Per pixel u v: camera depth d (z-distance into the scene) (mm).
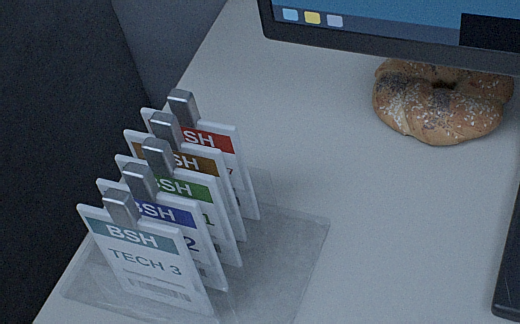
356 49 432
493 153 517
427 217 493
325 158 535
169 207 411
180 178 420
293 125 559
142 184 397
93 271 506
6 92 683
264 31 450
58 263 811
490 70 409
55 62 738
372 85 572
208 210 436
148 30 820
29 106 715
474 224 485
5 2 660
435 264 471
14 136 704
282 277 481
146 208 422
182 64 844
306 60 599
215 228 450
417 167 519
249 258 494
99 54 803
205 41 630
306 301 469
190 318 473
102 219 411
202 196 426
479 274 463
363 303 462
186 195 432
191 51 820
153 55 851
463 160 517
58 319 488
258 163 541
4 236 721
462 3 380
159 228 396
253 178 534
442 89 522
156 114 418
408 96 524
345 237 493
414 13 396
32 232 759
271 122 564
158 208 417
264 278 483
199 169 441
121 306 486
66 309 491
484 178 505
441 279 465
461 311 450
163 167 413
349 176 522
